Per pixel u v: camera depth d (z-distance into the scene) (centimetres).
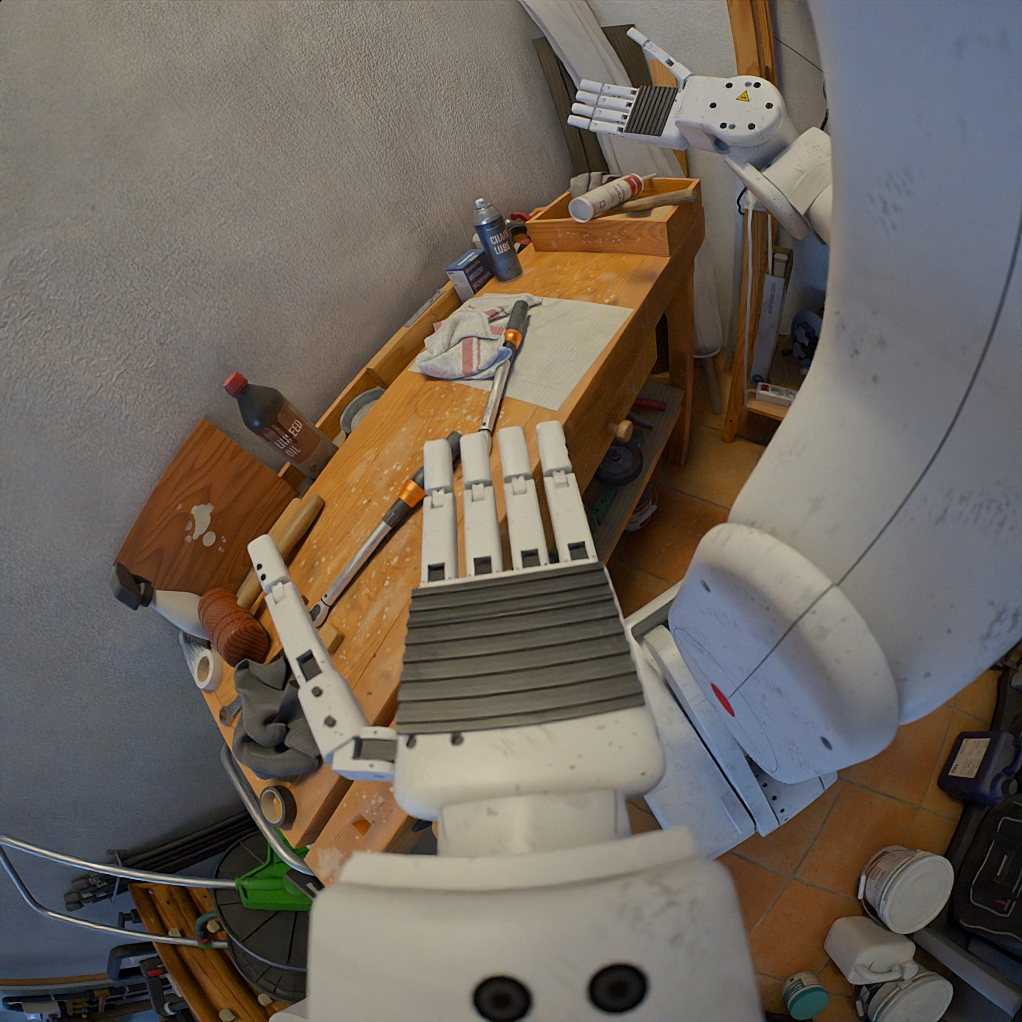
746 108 18.3
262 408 47.1
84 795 35.8
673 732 63.6
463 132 61.1
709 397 140.1
